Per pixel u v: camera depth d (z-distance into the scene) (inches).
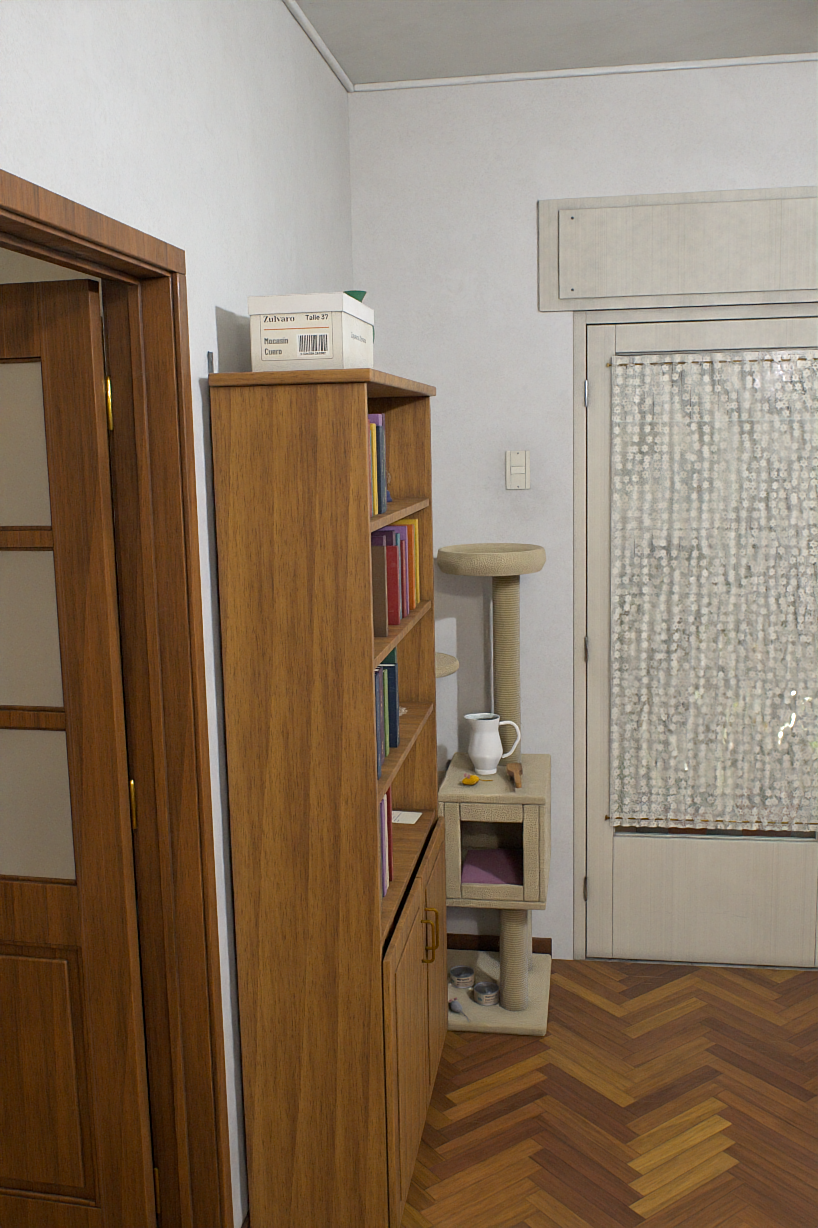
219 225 89.70
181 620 82.65
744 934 145.17
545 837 127.24
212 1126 88.45
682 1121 113.36
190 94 83.05
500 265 137.41
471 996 137.06
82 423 79.67
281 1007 91.75
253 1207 94.93
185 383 80.79
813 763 140.33
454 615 144.69
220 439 85.57
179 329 79.81
